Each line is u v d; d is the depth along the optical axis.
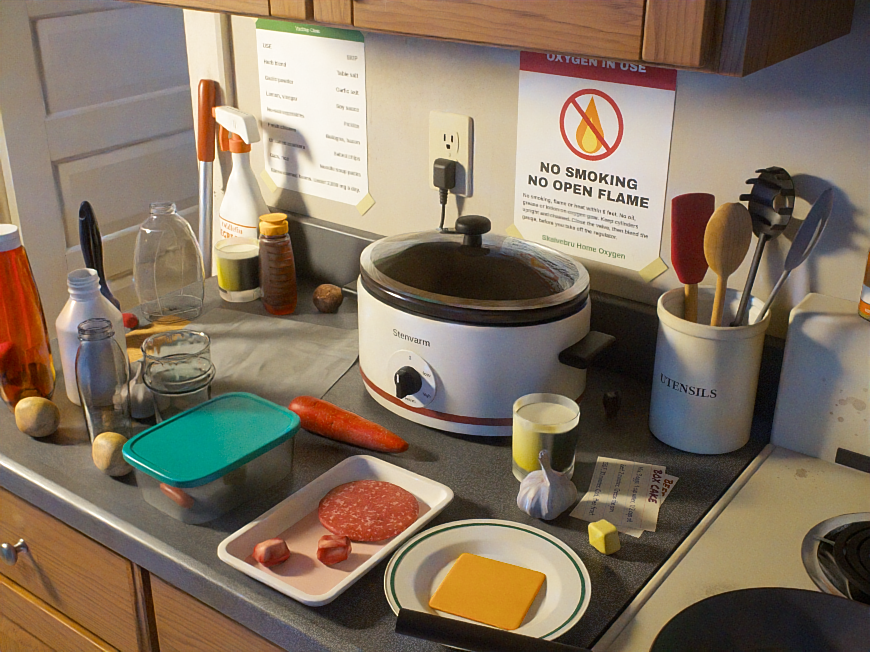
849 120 1.098
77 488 1.106
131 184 2.711
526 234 1.397
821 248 1.162
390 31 1.046
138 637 1.130
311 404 1.197
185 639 1.066
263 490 1.105
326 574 0.969
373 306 1.200
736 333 1.107
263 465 1.151
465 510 1.073
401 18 1.008
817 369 1.133
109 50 2.554
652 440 1.204
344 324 1.499
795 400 1.162
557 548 0.985
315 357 1.396
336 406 1.197
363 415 1.255
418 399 1.190
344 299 1.584
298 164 1.613
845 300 1.150
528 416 1.110
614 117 1.260
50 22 2.409
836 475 1.137
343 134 1.535
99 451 1.109
